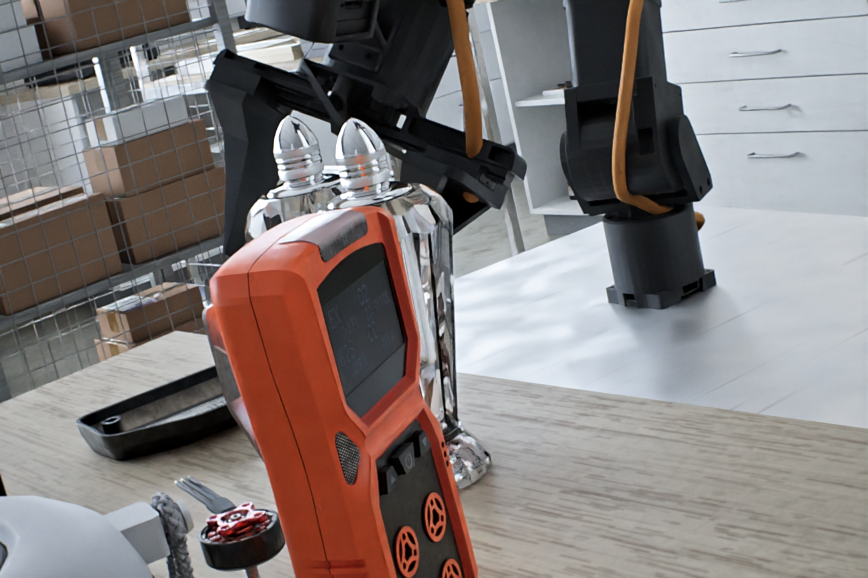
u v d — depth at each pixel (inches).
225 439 25.48
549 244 45.69
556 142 200.58
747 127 165.14
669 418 21.84
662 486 19.48
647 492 19.41
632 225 36.24
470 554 17.15
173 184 119.42
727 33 162.74
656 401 22.66
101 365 32.45
